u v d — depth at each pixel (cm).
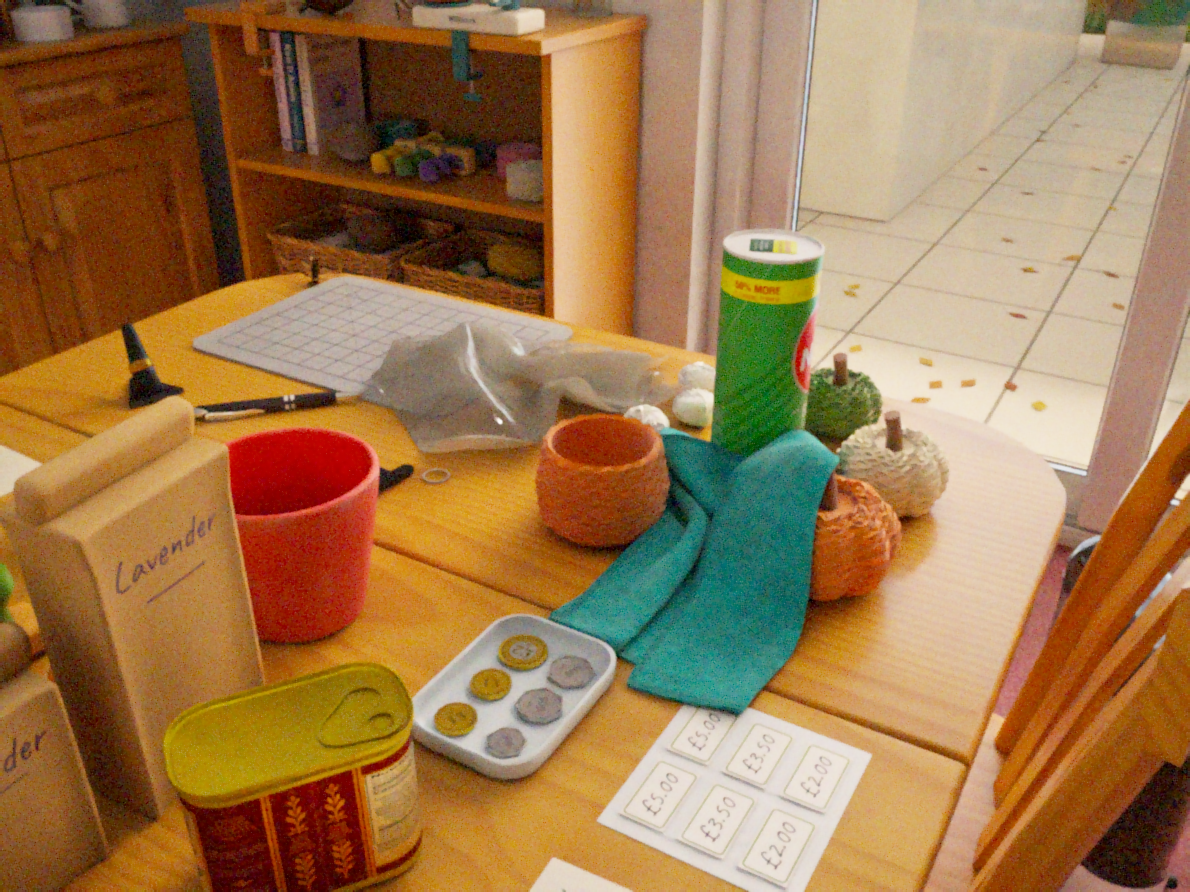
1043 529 74.4
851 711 58.5
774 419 74.4
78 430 86.7
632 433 74.9
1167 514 194.1
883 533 65.0
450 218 233.2
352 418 88.4
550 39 168.5
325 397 89.8
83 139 202.0
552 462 70.2
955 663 62.0
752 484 69.3
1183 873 139.3
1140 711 47.1
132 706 48.2
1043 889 55.7
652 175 207.9
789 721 57.8
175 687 50.4
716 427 77.1
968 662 62.1
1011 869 56.4
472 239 227.9
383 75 226.3
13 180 192.3
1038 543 72.8
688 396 86.3
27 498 43.3
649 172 207.9
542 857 49.9
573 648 62.4
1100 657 81.6
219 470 50.0
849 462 75.0
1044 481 80.1
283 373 95.3
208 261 235.4
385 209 241.6
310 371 95.7
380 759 45.1
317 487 67.3
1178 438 80.0
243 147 219.2
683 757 55.4
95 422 87.5
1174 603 69.1
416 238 240.5
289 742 45.1
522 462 82.2
